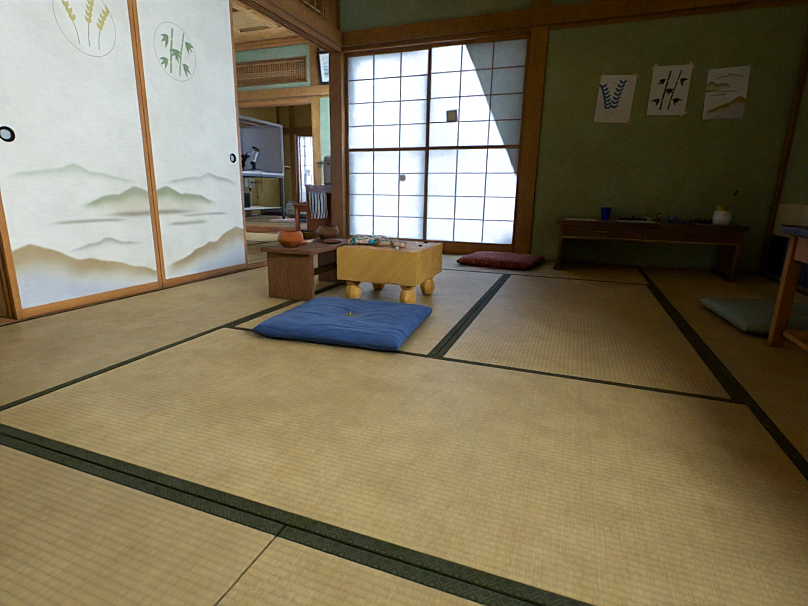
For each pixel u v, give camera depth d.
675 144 3.578
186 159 2.827
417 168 4.453
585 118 3.764
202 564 0.729
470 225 4.350
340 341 1.739
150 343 1.763
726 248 3.376
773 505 0.890
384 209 4.669
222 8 2.976
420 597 0.676
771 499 0.908
